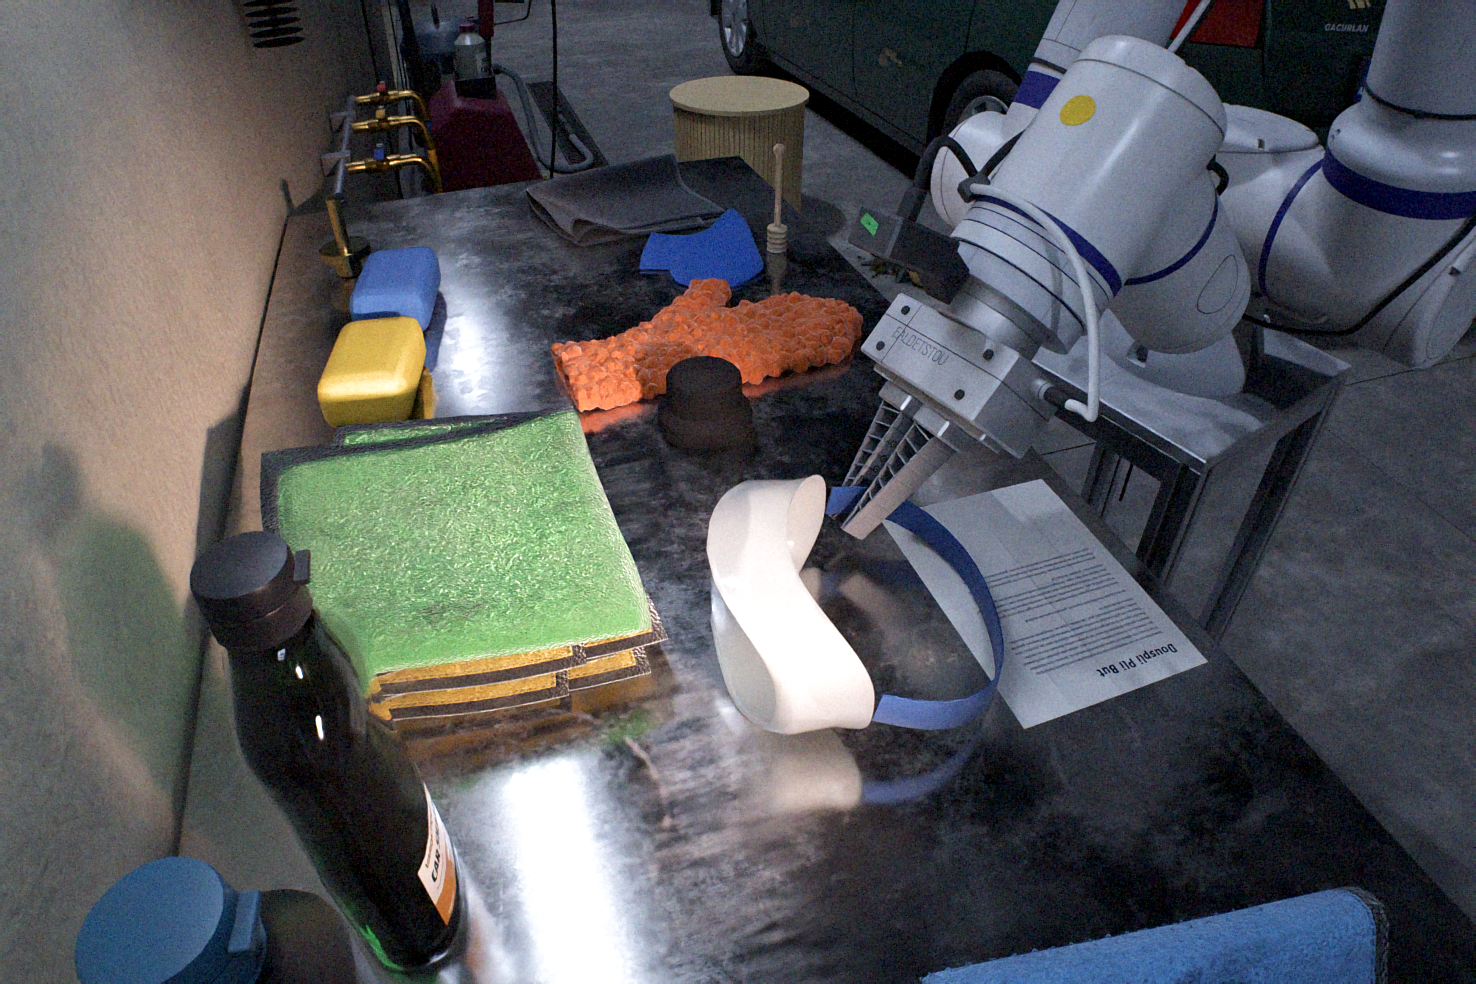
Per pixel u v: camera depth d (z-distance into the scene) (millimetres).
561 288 835
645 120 4179
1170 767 436
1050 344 527
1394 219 708
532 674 435
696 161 1121
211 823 397
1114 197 467
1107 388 985
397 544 458
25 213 371
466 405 679
